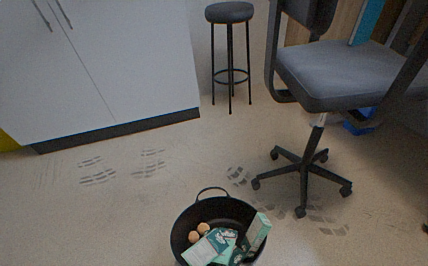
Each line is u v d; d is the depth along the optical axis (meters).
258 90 1.489
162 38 0.891
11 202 0.945
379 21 0.876
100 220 0.861
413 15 0.837
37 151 1.126
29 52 0.787
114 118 1.088
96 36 0.815
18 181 1.027
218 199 0.729
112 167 1.058
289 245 0.755
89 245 0.793
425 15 0.845
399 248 0.729
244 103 1.387
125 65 0.922
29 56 0.796
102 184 0.988
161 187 0.958
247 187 0.934
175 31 0.887
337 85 0.437
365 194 0.880
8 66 0.798
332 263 0.708
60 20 0.750
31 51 0.787
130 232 0.819
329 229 0.787
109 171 1.041
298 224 0.806
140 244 0.785
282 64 0.546
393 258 0.709
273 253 0.739
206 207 0.752
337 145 1.082
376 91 0.435
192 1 1.066
